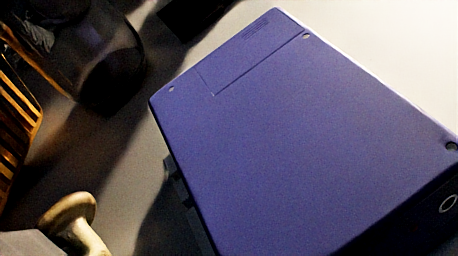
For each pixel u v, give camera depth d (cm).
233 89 19.5
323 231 13.1
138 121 28.8
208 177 16.8
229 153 17.1
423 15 22.7
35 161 31.7
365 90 15.9
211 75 21.0
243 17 30.9
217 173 16.7
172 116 20.4
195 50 31.2
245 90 19.1
